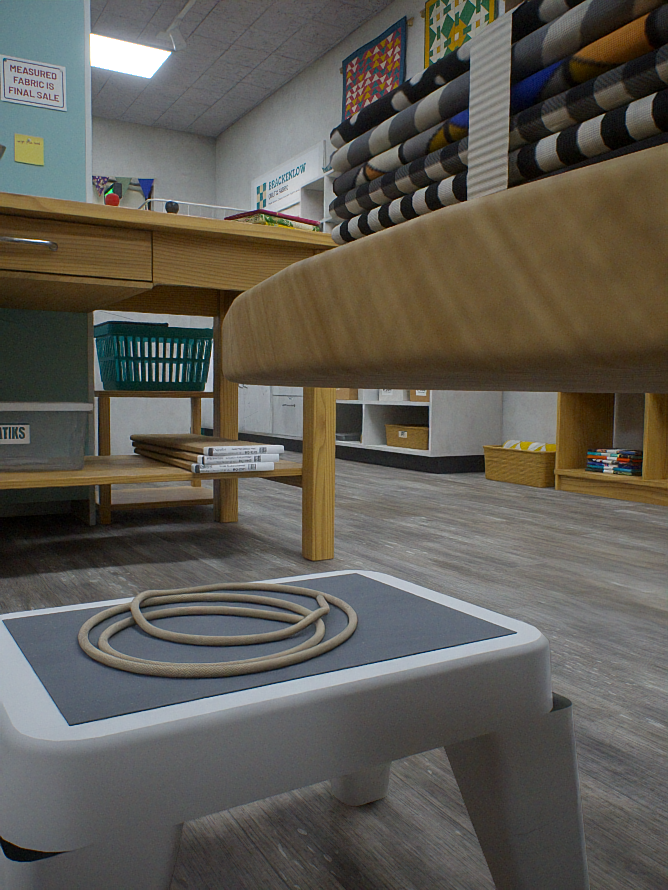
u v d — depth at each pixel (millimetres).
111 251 1582
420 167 168
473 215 78
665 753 877
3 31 2107
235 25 5193
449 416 3912
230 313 166
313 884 636
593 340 67
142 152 7166
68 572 1716
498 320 76
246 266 1732
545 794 533
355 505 2791
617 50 121
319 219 5444
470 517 2548
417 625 569
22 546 1994
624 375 91
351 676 469
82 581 1636
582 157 131
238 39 5399
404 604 626
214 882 637
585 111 127
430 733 483
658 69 113
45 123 2174
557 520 2507
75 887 370
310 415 1843
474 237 78
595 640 1280
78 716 404
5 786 383
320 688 449
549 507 2796
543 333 71
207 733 407
